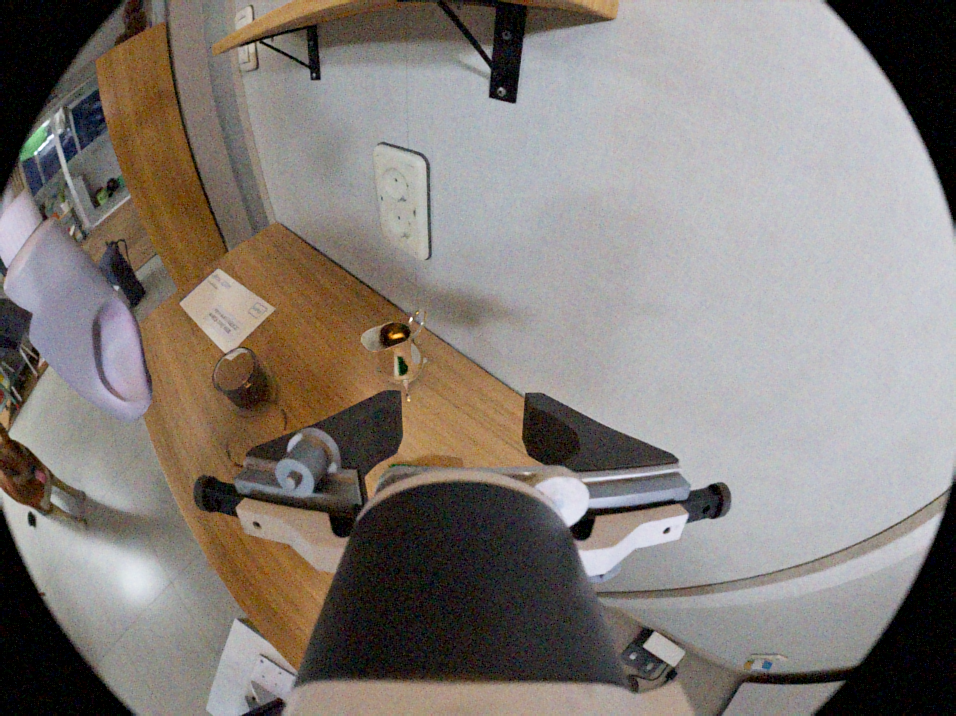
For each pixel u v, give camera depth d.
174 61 0.540
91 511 0.763
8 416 0.745
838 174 0.086
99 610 0.478
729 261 0.170
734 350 0.201
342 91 0.282
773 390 0.190
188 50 0.547
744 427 0.226
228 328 0.455
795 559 0.238
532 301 0.316
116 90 0.429
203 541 0.275
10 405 0.807
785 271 0.144
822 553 0.200
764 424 0.209
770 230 0.139
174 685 0.440
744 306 0.179
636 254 0.217
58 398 1.034
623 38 0.123
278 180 0.516
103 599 0.530
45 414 0.935
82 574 0.540
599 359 0.303
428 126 0.255
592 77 0.153
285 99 0.348
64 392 1.072
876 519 0.129
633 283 0.233
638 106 0.149
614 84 0.148
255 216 1.687
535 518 0.062
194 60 0.600
